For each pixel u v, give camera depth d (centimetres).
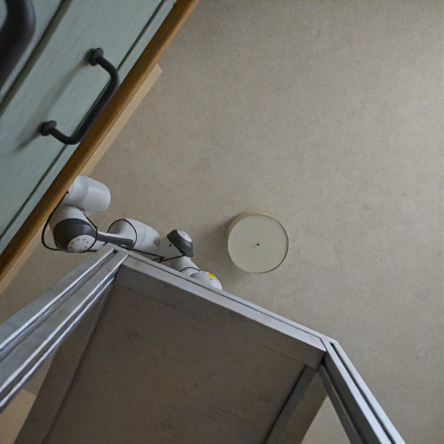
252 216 206.0
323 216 226.0
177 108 211.3
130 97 49.3
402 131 215.5
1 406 24.8
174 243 114.6
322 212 225.5
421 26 204.0
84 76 37.8
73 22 23.4
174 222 225.9
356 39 204.6
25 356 25.9
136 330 55.4
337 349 54.3
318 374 51.9
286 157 217.9
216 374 57.2
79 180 87.5
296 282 235.3
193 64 206.4
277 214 225.5
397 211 225.8
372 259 232.3
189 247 116.3
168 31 46.8
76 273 40.5
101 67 39.8
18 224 49.3
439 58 207.5
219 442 59.8
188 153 216.8
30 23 15.1
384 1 201.1
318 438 260.2
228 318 51.1
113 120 49.5
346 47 205.4
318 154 217.8
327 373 50.3
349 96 211.0
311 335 55.4
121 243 100.0
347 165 219.4
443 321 241.8
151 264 53.2
